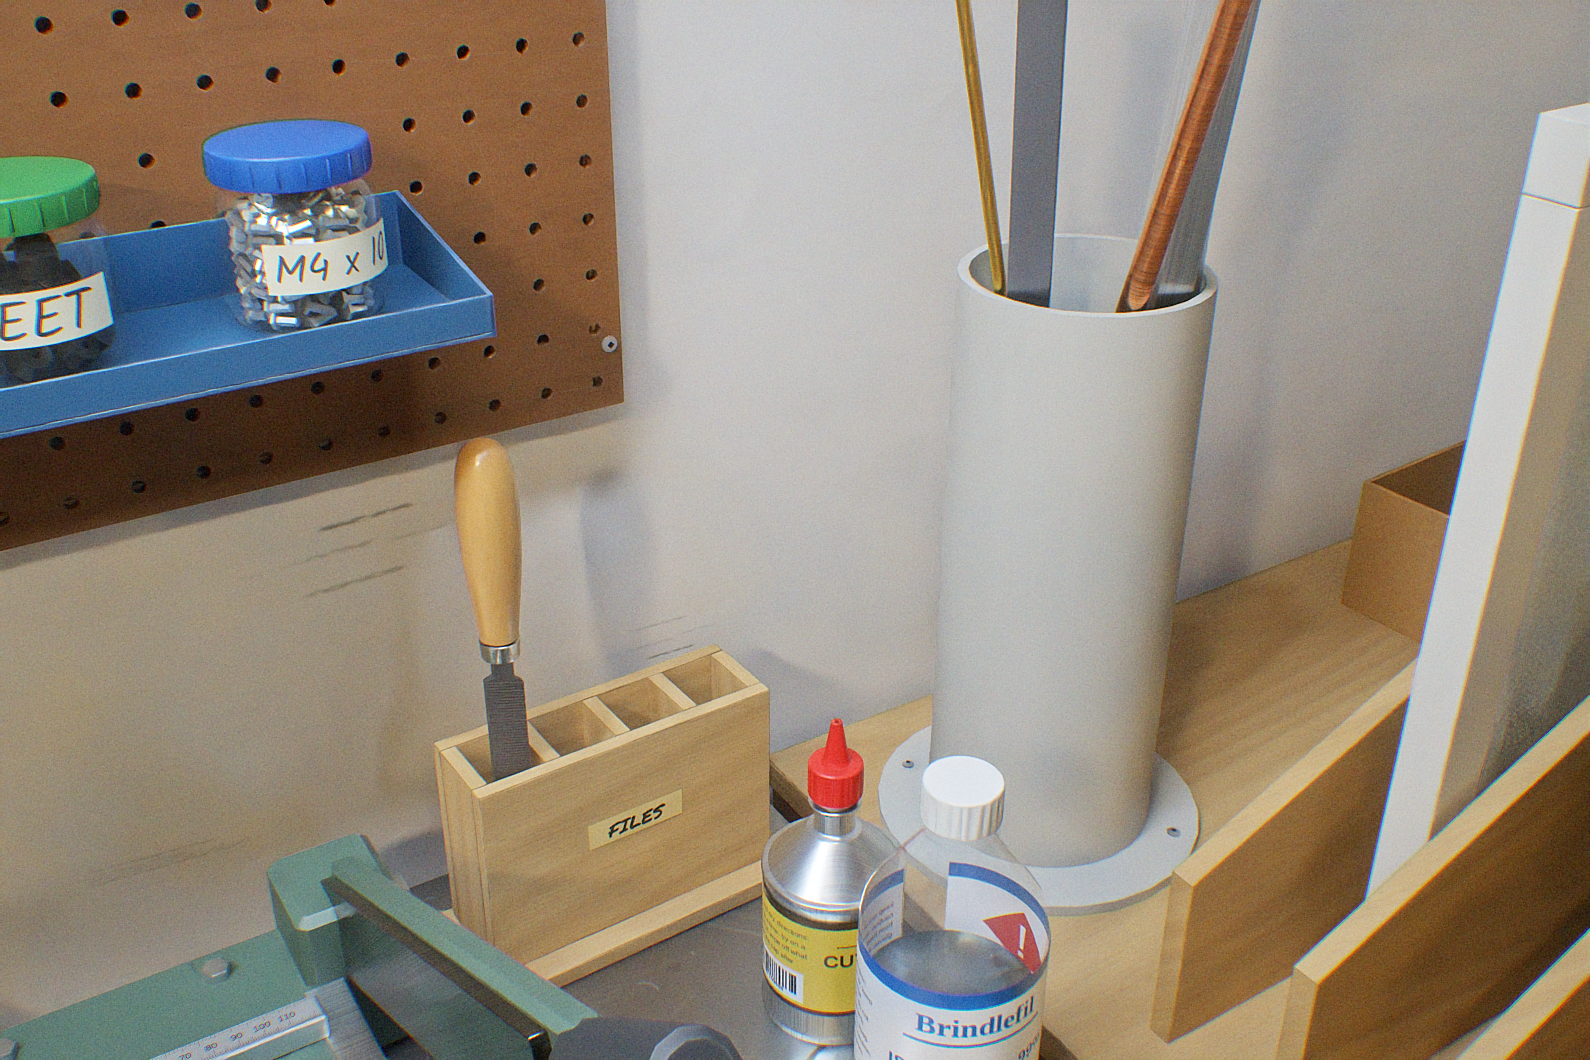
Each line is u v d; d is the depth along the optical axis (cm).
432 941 54.1
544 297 68.9
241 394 63.3
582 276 69.5
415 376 67.1
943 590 77.7
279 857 75.8
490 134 64.6
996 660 75.0
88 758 68.5
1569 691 68.5
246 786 73.3
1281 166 94.6
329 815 76.4
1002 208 84.1
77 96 55.8
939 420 87.8
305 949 65.3
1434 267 106.8
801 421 82.5
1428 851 63.3
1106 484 69.4
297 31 58.9
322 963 65.8
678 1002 72.2
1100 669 74.0
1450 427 115.5
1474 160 104.5
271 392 63.9
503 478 62.3
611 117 69.9
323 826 76.5
